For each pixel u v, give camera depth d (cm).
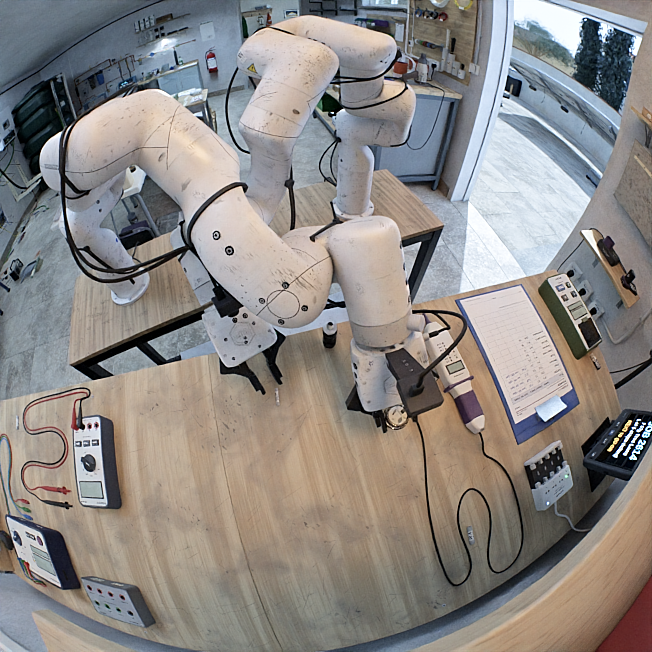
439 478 44.1
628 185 55.1
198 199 24.2
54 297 178.0
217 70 340.7
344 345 57.7
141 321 66.0
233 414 51.3
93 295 71.1
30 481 39.3
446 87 150.2
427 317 58.3
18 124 163.4
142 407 51.6
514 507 39.1
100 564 32.7
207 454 47.4
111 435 47.1
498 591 32.2
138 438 48.4
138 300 69.3
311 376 54.7
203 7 225.1
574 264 110.8
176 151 23.5
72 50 166.6
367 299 29.9
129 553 35.9
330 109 272.2
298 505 43.0
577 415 46.2
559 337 56.4
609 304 92.2
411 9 126.6
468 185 200.1
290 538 40.0
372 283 28.7
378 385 36.4
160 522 40.3
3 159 168.4
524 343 55.8
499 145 285.4
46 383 141.1
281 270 24.3
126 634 24.3
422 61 129.9
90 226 48.3
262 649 26.5
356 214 80.3
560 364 52.5
